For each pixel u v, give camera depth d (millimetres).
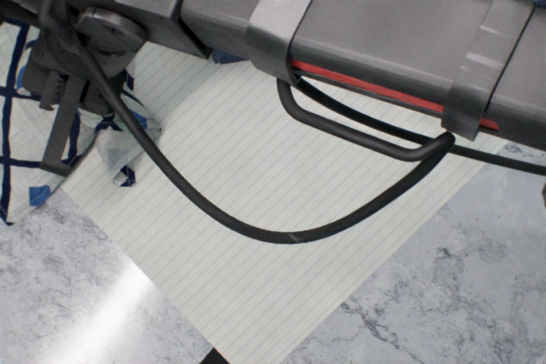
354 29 550
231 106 925
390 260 908
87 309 902
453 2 542
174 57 930
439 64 536
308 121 603
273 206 913
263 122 923
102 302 903
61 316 901
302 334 899
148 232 910
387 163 919
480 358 898
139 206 913
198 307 902
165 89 927
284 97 608
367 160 919
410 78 539
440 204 914
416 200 914
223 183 916
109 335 899
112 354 897
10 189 906
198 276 906
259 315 901
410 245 910
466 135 571
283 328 900
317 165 918
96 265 907
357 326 901
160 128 906
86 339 899
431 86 536
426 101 556
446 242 910
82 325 900
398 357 898
